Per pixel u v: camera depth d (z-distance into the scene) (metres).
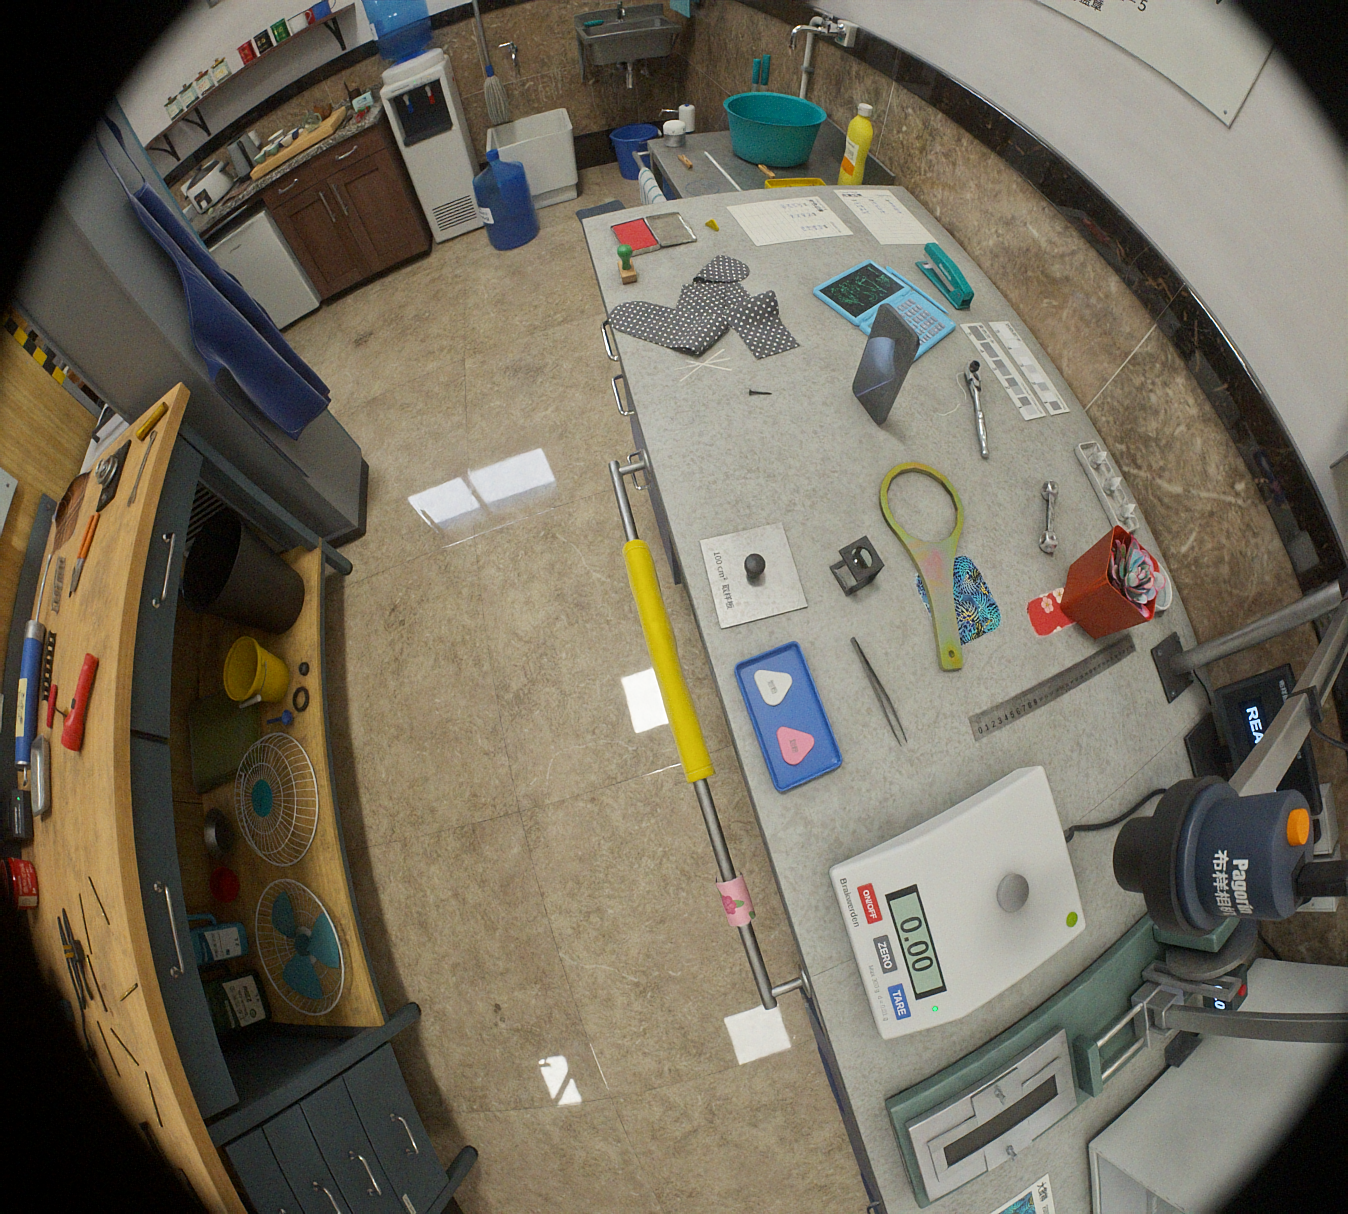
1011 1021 0.377
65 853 0.280
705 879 1.140
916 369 0.656
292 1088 0.448
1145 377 0.520
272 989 0.770
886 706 0.497
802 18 0.838
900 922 0.384
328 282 1.744
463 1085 0.896
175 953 0.364
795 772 0.470
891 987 0.371
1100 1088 0.286
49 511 0.482
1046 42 0.385
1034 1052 0.328
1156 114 0.305
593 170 2.209
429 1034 0.942
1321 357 0.239
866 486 0.583
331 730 1.212
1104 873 0.428
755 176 0.976
